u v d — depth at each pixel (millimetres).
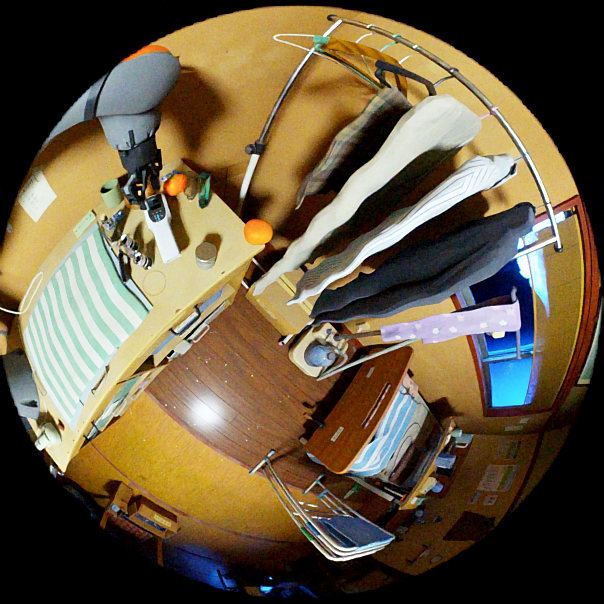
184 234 400
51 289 167
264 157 800
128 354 283
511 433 638
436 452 735
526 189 169
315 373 1194
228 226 458
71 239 221
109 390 236
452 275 198
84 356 211
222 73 194
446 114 76
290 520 836
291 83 240
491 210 342
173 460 721
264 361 1193
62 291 195
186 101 234
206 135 439
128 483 426
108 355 249
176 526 339
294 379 1249
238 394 1064
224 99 317
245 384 1101
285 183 867
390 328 634
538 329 349
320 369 1217
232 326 1159
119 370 262
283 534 731
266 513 803
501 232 127
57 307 179
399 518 692
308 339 1232
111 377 246
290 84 243
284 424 1131
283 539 694
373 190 253
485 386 815
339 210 281
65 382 153
